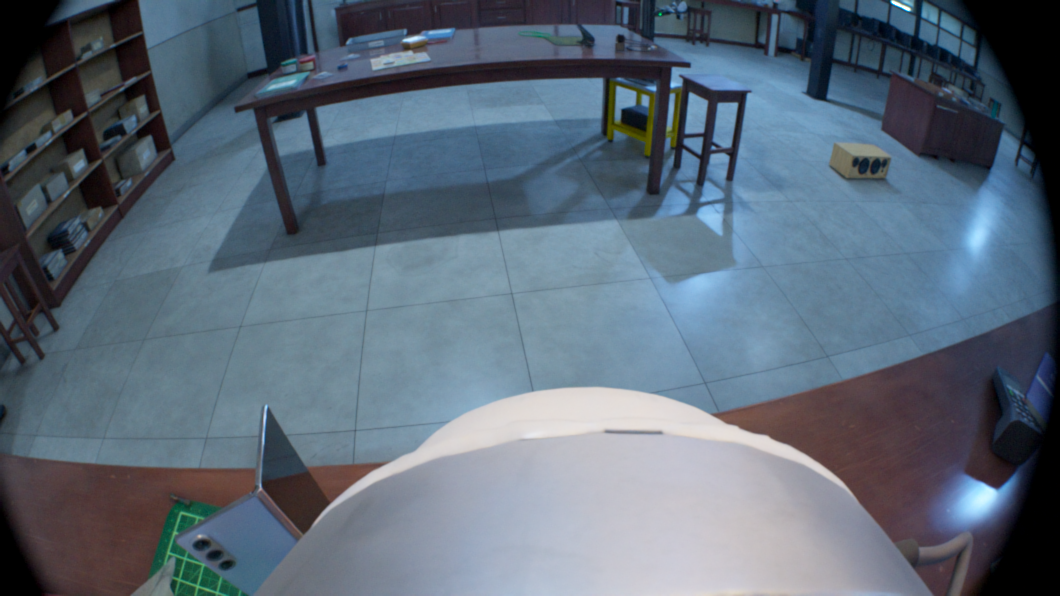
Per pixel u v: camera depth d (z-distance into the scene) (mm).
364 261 2263
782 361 1698
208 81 4943
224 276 2243
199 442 1488
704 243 2290
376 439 1526
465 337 1865
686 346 1786
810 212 2544
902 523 352
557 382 1687
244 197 2914
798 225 2428
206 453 1455
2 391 1586
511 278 2122
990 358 497
